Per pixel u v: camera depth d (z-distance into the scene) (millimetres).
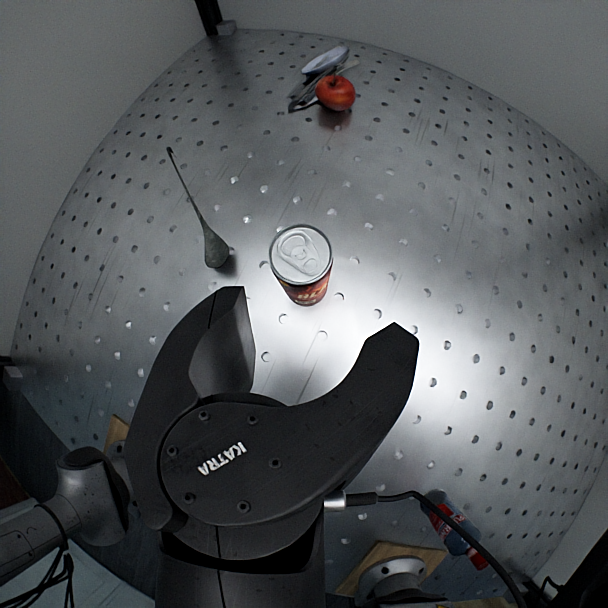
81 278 357
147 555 1006
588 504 226
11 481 1068
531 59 243
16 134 206
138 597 862
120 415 320
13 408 1182
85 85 283
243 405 86
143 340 336
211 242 352
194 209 339
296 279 219
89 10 157
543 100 311
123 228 366
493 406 301
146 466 66
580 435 275
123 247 360
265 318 334
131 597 825
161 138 393
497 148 364
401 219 347
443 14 263
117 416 317
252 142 377
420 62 407
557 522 245
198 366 107
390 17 325
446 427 313
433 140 367
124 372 330
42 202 337
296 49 422
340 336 326
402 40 374
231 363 142
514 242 335
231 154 375
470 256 335
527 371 305
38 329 349
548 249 331
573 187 349
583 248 328
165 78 431
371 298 332
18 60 113
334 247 344
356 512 288
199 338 109
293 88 383
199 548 57
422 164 360
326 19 381
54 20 114
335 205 353
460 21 260
